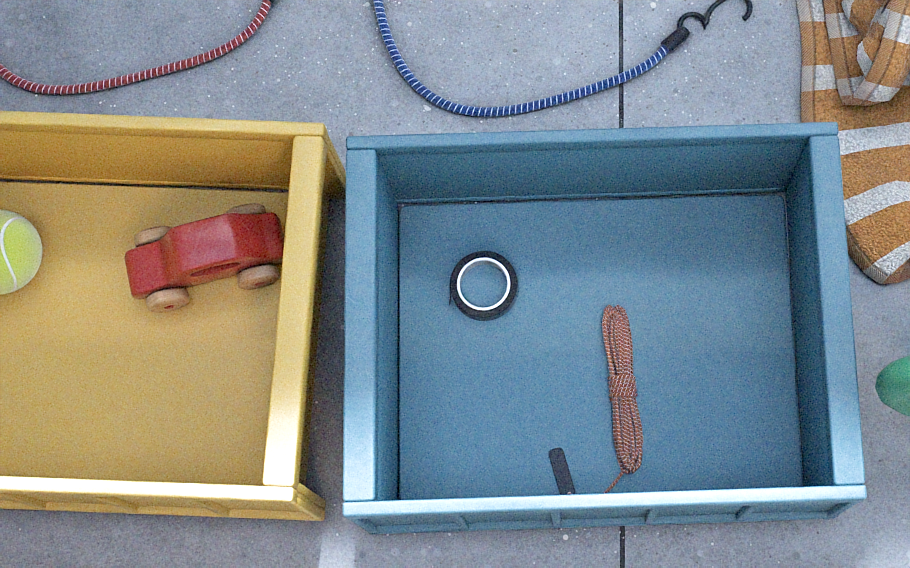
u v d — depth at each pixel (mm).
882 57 1393
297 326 1236
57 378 1379
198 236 1350
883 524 1365
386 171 1337
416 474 1360
